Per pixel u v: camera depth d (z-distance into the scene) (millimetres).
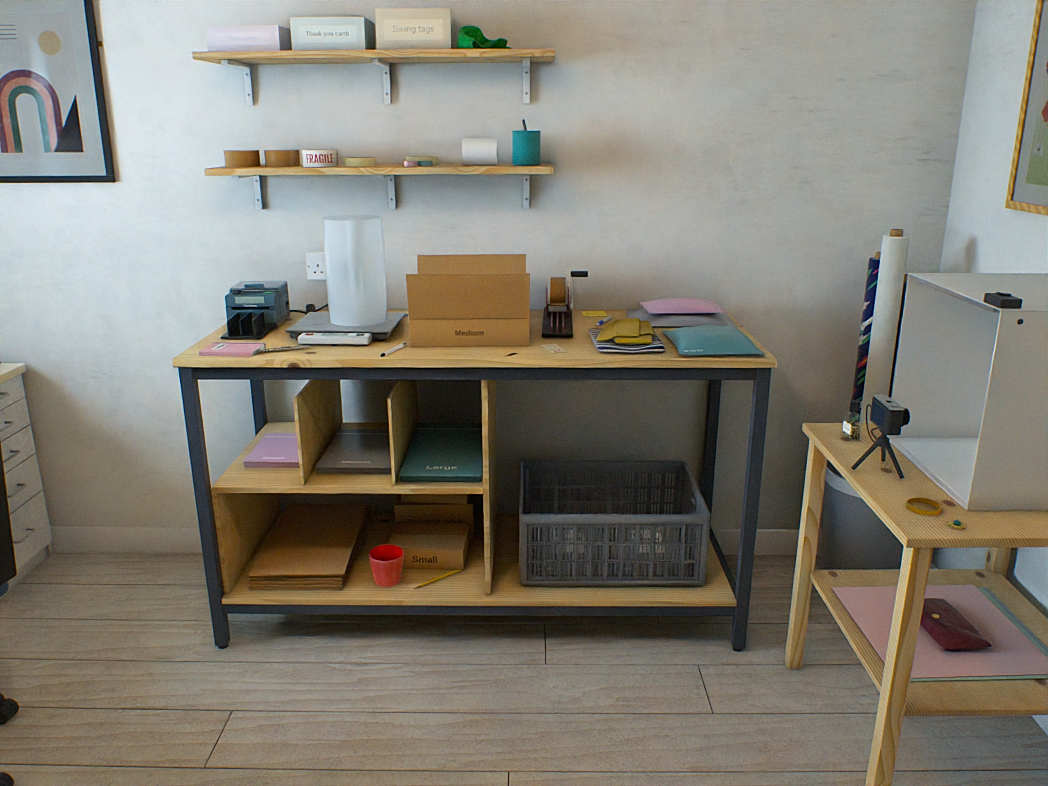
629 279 2776
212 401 2921
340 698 2308
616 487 2872
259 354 2268
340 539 2696
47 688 2340
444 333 2325
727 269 2763
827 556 2825
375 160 2668
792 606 2387
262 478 2453
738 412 2914
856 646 1997
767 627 2630
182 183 2696
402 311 2781
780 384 2881
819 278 2768
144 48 2572
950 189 2676
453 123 2632
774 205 2698
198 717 2231
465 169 2440
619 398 2902
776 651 2509
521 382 2888
